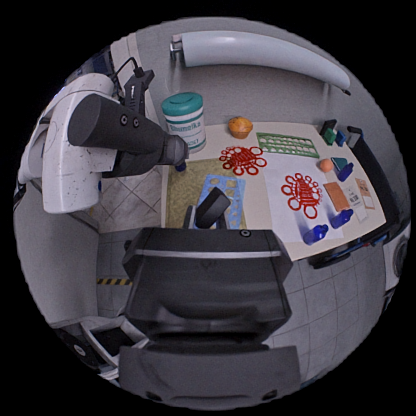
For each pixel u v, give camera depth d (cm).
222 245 9.4
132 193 142.1
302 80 34.9
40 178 57.1
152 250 8.7
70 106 6.0
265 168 42.6
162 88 36.8
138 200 138.1
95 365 11.1
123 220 130.0
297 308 91.5
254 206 37.7
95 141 6.9
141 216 130.7
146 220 128.8
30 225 44.4
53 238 67.1
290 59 20.3
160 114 45.5
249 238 10.0
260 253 9.0
